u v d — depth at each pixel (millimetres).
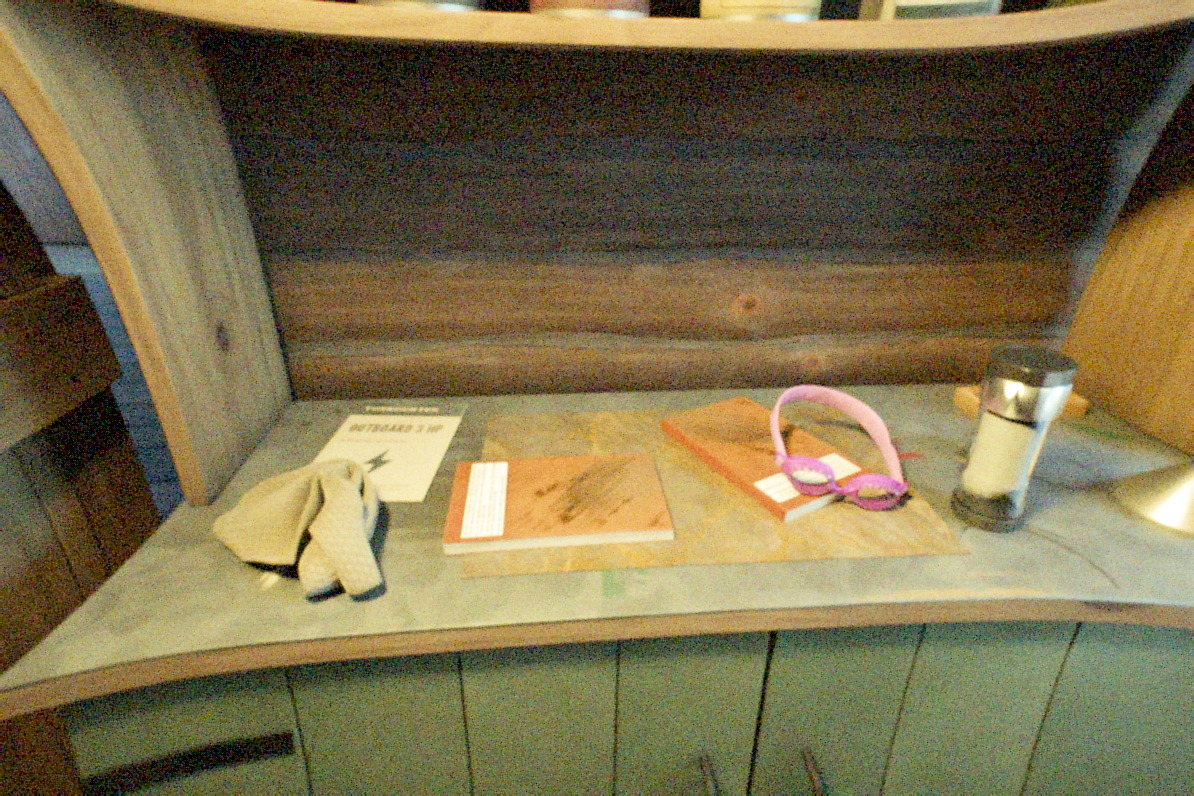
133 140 581
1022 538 650
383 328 870
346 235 813
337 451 758
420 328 875
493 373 910
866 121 817
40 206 4449
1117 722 673
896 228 880
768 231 864
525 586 573
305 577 540
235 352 725
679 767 658
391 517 656
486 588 570
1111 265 882
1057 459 784
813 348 951
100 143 546
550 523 625
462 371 906
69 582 738
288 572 585
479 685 581
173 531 636
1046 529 664
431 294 852
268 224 798
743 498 693
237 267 736
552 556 605
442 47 736
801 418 856
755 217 852
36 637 710
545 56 748
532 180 805
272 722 573
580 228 837
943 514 680
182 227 636
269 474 721
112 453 793
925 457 780
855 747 670
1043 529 664
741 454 745
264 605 551
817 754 669
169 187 620
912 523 663
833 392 773
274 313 843
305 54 724
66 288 708
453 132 775
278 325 851
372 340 881
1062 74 816
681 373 939
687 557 608
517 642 547
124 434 814
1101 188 882
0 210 689
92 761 561
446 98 754
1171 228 817
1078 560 626
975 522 660
